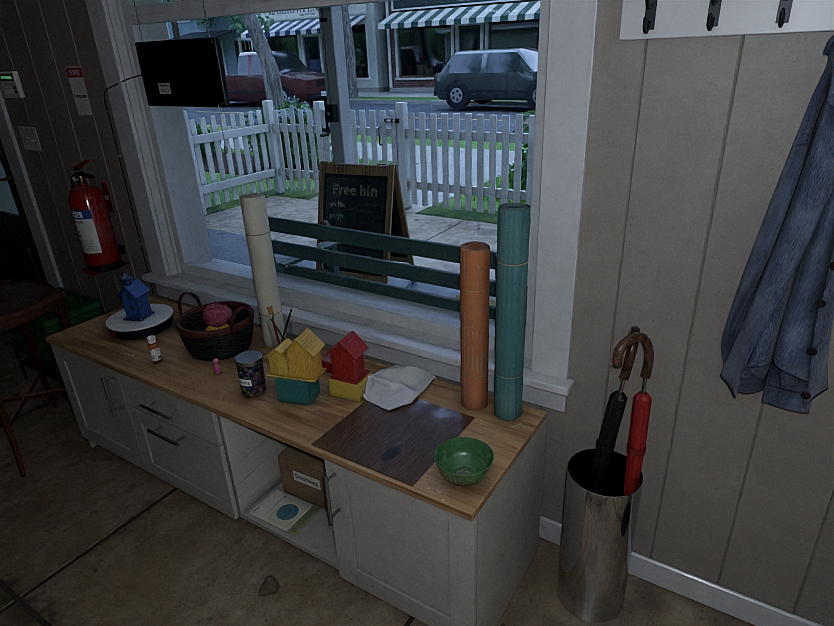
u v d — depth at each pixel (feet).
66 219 9.703
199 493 6.853
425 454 5.036
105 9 7.131
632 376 5.196
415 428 5.388
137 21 7.194
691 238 4.490
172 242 8.493
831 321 3.782
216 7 6.419
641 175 4.515
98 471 7.844
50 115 8.769
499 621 5.570
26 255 11.105
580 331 5.308
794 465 4.716
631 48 4.224
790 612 5.226
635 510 5.026
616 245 4.829
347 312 7.114
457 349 6.177
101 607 5.882
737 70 3.942
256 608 5.803
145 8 7.031
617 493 5.539
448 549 4.776
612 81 4.376
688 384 4.943
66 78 8.184
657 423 5.237
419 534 4.910
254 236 6.447
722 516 5.234
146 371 6.586
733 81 3.968
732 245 4.352
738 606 5.442
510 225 4.668
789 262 3.702
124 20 7.293
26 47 8.434
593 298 5.118
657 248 4.658
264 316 6.868
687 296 4.672
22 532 6.870
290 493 6.852
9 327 7.286
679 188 4.403
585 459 5.480
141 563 6.378
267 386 6.187
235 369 6.551
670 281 4.700
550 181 4.868
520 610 5.670
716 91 4.040
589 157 4.679
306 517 6.516
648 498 5.585
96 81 7.834
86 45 7.659
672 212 4.494
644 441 4.950
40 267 10.947
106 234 8.605
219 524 6.868
